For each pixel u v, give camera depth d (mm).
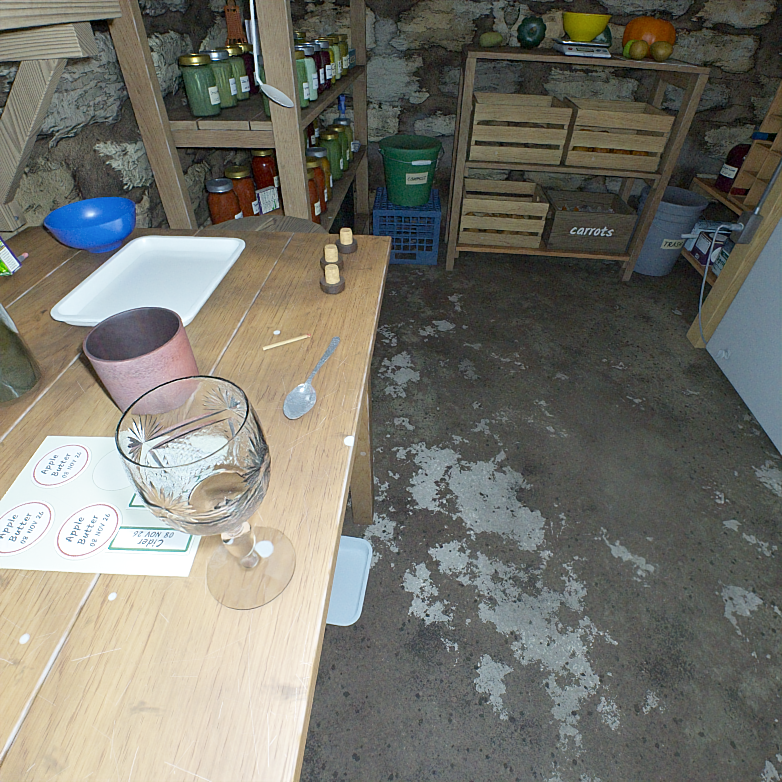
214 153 1530
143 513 331
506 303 2004
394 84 2053
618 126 1760
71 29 495
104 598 284
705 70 1569
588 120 1757
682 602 1023
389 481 1274
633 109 1956
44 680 249
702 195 2203
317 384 445
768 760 790
